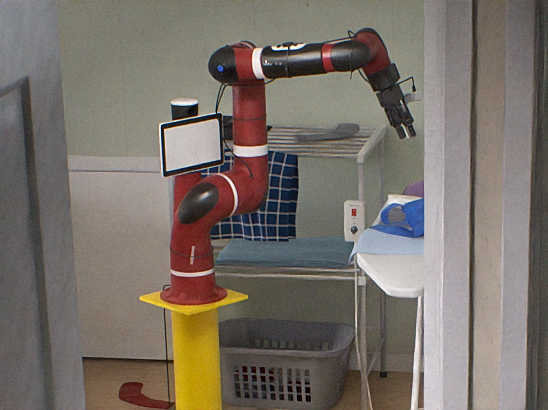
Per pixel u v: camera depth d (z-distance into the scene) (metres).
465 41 3.149
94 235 6.495
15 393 1.727
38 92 1.771
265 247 6.088
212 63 4.719
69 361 1.915
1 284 1.673
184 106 4.813
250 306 6.509
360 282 5.755
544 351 3.464
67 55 6.278
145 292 6.543
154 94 6.278
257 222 5.732
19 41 1.703
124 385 6.357
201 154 4.908
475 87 3.191
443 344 3.363
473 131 3.221
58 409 1.876
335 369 6.017
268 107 6.227
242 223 5.747
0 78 1.647
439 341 3.377
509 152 3.209
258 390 6.080
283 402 6.083
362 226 5.673
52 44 1.817
